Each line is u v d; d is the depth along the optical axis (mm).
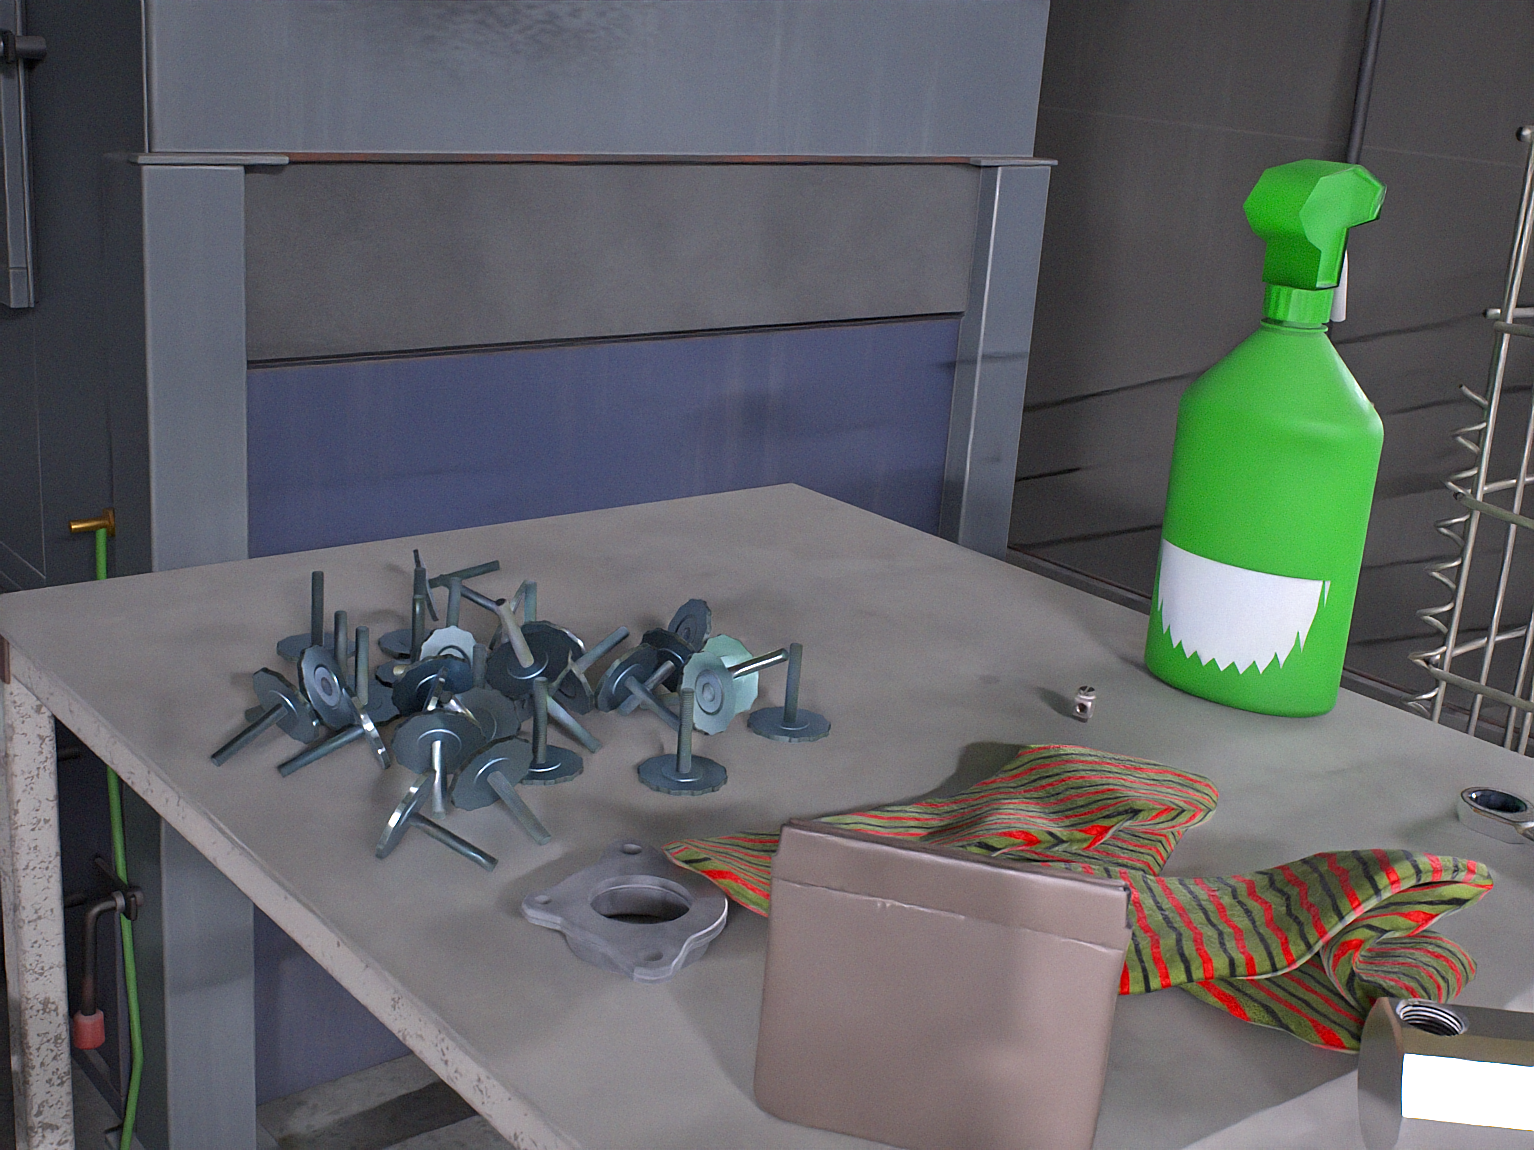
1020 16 1684
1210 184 2475
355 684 801
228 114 1236
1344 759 840
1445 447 2262
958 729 841
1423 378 2272
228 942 1401
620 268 1491
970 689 892
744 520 1149
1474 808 771
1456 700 2297
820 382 1675
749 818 734
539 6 1364
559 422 1502
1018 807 719
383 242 1349
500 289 1424
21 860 935
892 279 1689
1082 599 1044
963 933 503
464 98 1346
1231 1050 593
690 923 614
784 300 1612
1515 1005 634
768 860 682
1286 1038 602
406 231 1359
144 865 1375
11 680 906
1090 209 2640
